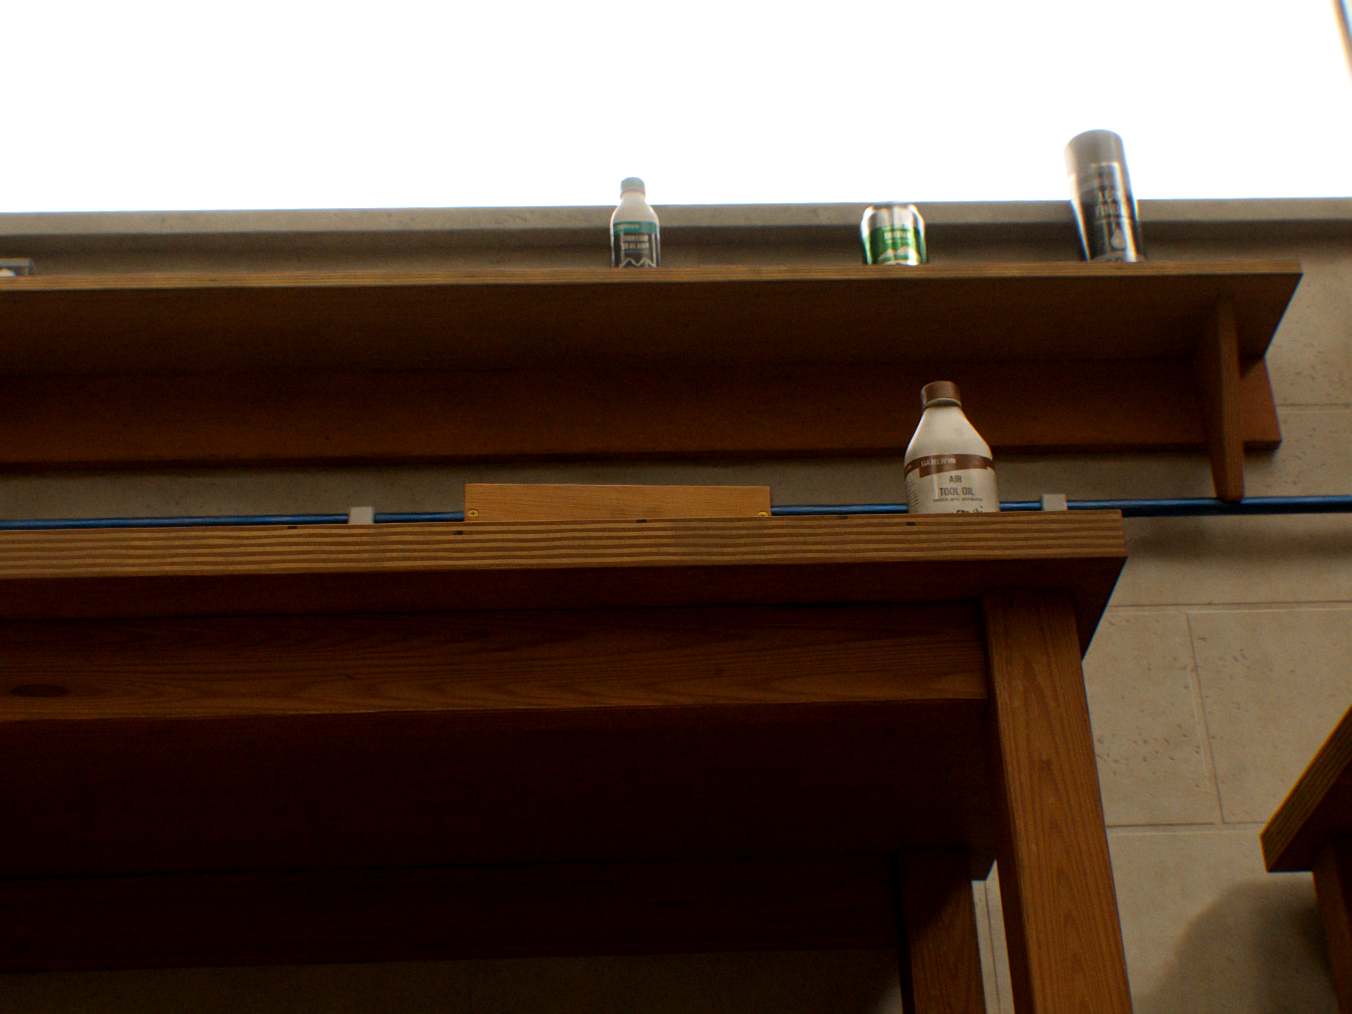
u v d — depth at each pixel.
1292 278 2.129
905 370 2.221
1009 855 1.384
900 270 2.109
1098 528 1.440
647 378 2.205
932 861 1.853
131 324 2.116
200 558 1.406
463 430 2.167
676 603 1.461
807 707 1.436
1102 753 2.040
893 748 1.683
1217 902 1.971
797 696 1.433
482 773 1.692
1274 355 2.270
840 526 1.434
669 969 1.923
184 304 2.091
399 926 1.825
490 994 1.906
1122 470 2.194
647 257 2.168
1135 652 2.093
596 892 1.845
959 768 1.722
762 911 1.842
